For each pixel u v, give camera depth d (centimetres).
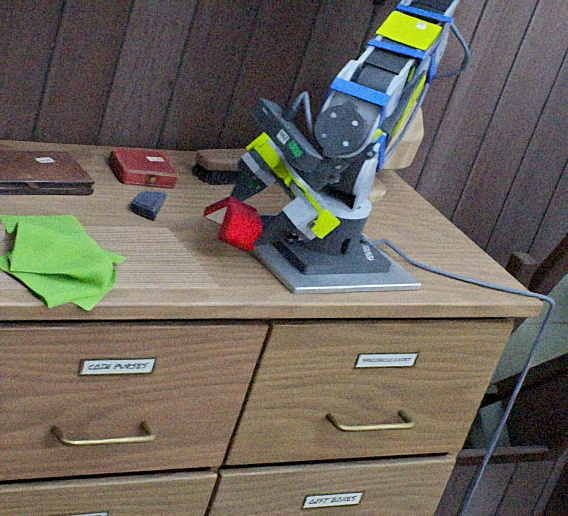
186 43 223.9
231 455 208.6
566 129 266.8
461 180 262.5
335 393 211.0
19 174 204.1
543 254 281.4
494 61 251.4
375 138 198.3
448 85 249.8
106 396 193.0
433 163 257.6
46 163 209.6
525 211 273.3
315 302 199.0
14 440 190.3
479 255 227.4
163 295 189.2
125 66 221.3
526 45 252.5
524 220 274.5
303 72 235.7
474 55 248.9
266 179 201.3
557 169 271.2
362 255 210.0
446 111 252.8
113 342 188.8
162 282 191.6
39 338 183.4
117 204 209.3
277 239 196.1
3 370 183.7
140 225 205.3
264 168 200.3
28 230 186.5
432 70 217.4
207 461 207.2
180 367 195.9
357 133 188.3
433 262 220.6
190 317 190.5
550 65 257.2
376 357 210.6
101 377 191.0
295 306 197.3
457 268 220.9
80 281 184.8
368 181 204.3
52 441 193.1
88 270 183.5
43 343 184.1
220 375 199.7
